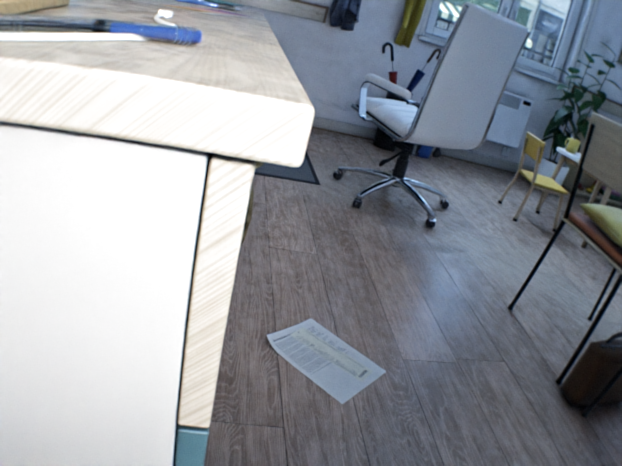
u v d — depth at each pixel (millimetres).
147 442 252
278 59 276
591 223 1584
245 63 230
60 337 213
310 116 169
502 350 1581
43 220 185
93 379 227
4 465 255
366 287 1759
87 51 180
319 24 3413
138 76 155
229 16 648
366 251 2025
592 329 1385
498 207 3074
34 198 180
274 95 170
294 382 1233
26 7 278
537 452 1161
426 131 2203
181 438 256
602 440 1239
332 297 1646
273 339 1352
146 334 217
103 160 178
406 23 3346
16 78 147
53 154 174
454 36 1941
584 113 3974
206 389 240
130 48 206
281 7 3309
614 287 1335
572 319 1901
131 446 253
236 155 172
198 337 224
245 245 1827
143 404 238
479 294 1914
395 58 3593
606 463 1150
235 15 702
